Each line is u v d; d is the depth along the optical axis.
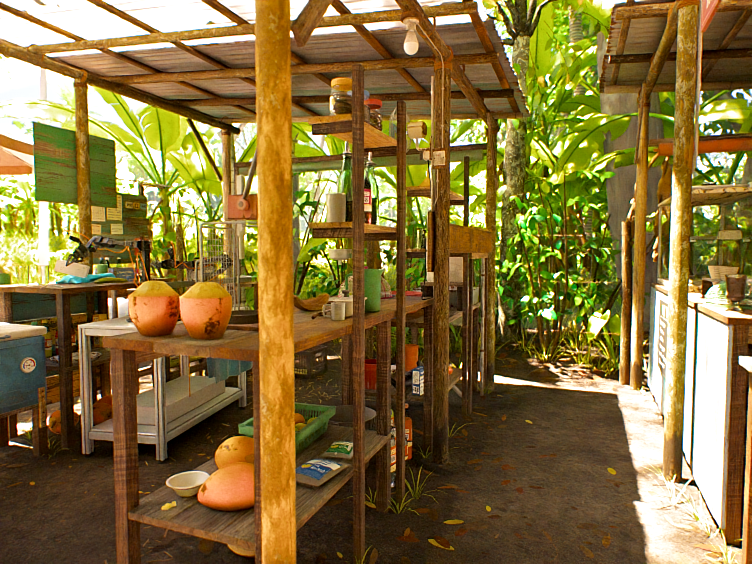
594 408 3.605
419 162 4.341
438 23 2.497
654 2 2.721
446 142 2.557
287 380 1.184
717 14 2.821
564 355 4.953
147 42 2.833
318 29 2.710
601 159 4.953
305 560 1.833
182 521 1.468
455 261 3.521
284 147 1.153
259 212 1.166
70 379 2.852
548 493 2.339
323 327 1.689
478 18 2.359
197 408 3.113
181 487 1.567
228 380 4.338
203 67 3.522
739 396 1.900
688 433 2.507
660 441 2.979
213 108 4.714
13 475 2.530
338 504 2.238
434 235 2.607
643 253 3.986
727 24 2.931
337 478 1.745
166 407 2.821
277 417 1.176
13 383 2.617
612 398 3.850
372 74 3.398
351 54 3.042
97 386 3.625
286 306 1.174
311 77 3.563
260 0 1.129
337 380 4.392
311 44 2.951
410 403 3.726
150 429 2.746
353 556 1.856
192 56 3.285
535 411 3.538
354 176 1.730
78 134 3.463
